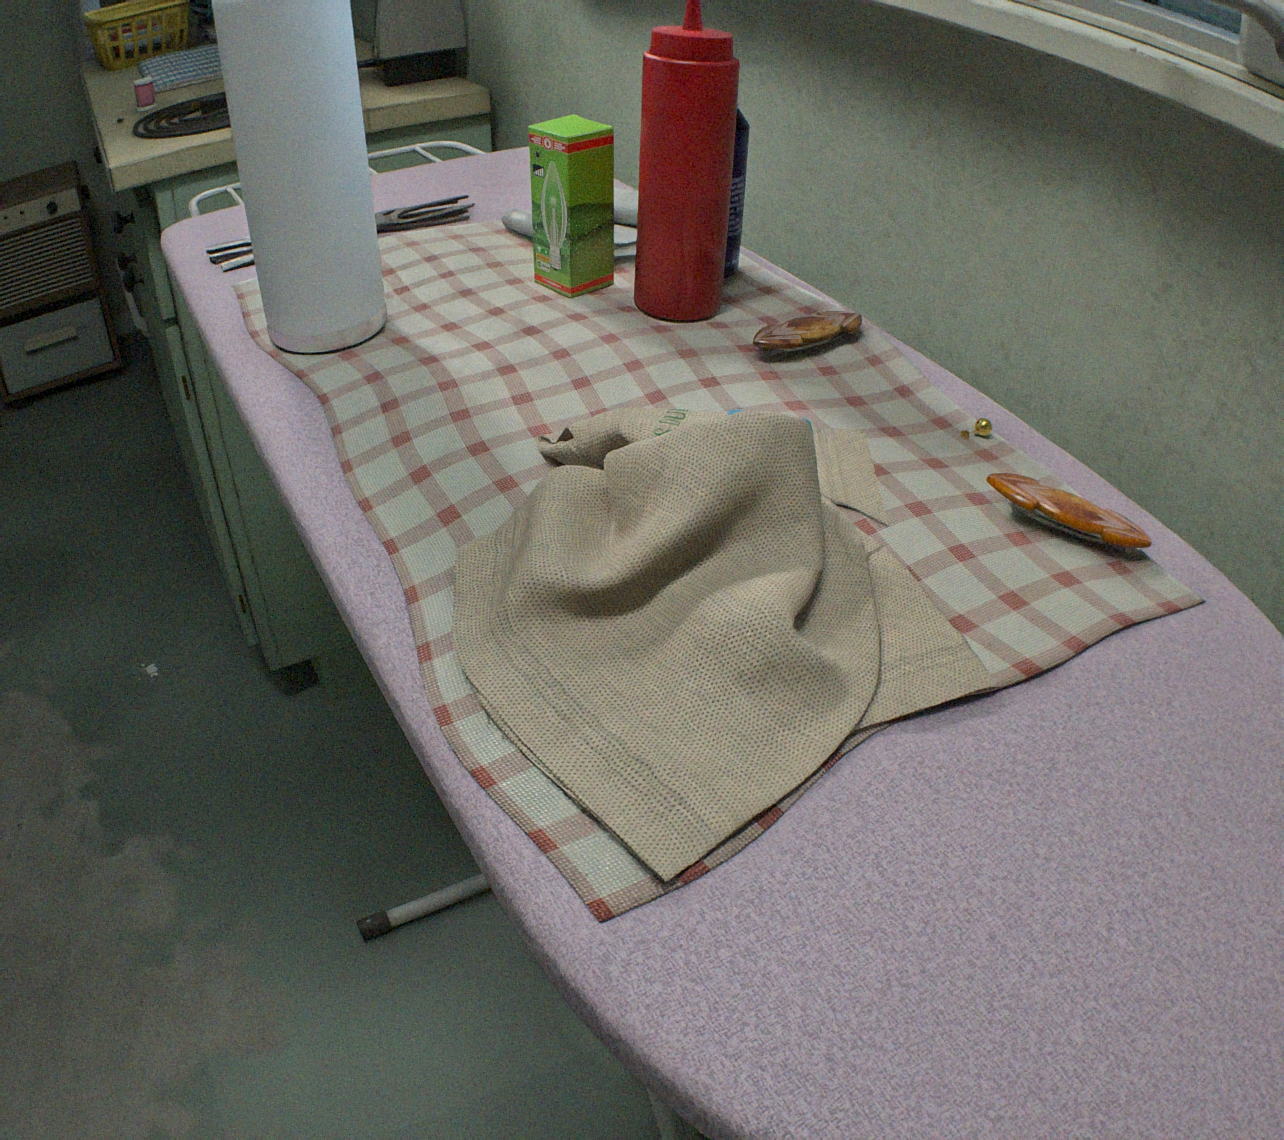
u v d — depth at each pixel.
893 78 0.551
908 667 0.360
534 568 0.381
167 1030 1.135
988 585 0.400
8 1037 1.109
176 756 1.484
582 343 0.571
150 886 1.303
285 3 0.436
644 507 0.393
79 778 1.451
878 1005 0.265
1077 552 0.412
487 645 0.380
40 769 1.465
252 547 1.332
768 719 0.345
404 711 0.372
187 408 1.213
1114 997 0.254
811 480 0.397
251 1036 1.133
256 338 0.598
